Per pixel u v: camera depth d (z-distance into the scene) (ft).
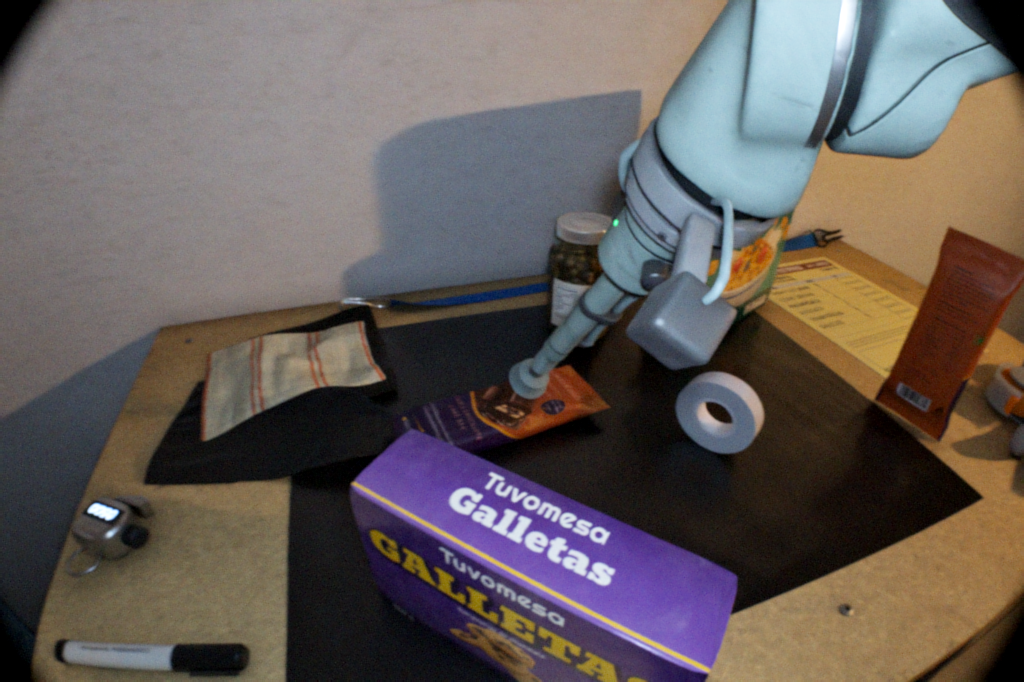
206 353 1.904
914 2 0.332
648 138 0.681
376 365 1.769
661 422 1.589
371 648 1.010
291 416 1.509
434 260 2.294
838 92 0.446
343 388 1.540
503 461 1.451
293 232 2.044
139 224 1.839
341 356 1.854
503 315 2.139
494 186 2.186
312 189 1.975
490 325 2.072
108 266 1.881
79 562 1.132
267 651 0.995
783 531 1.244
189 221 1.895
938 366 1.399
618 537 0.801
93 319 1.970
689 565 0.757
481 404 1.534
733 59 0.518
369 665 0.981
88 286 1.895
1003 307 1.208
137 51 1.534
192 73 1.630
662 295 0.541
